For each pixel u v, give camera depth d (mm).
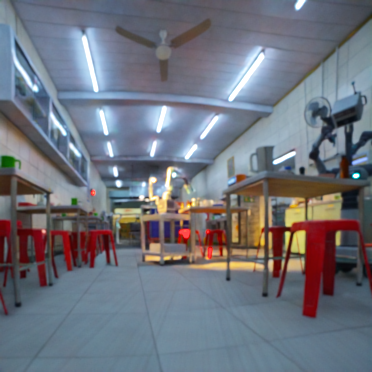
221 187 7673
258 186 1452
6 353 639
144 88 4003
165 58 2819
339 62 2954
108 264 2873
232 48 3011
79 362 616
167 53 2742
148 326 898
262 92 4036
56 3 2370
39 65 3102
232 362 608
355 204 1659
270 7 2446
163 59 2839
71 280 1834
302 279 1681
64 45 2910
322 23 2647
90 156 7704
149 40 2612
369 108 2589
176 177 11163
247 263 2751
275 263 1820
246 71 3478
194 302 1216
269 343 707
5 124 2285
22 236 1809
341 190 1484
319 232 922
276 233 1845
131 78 3696
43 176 3501
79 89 3928
